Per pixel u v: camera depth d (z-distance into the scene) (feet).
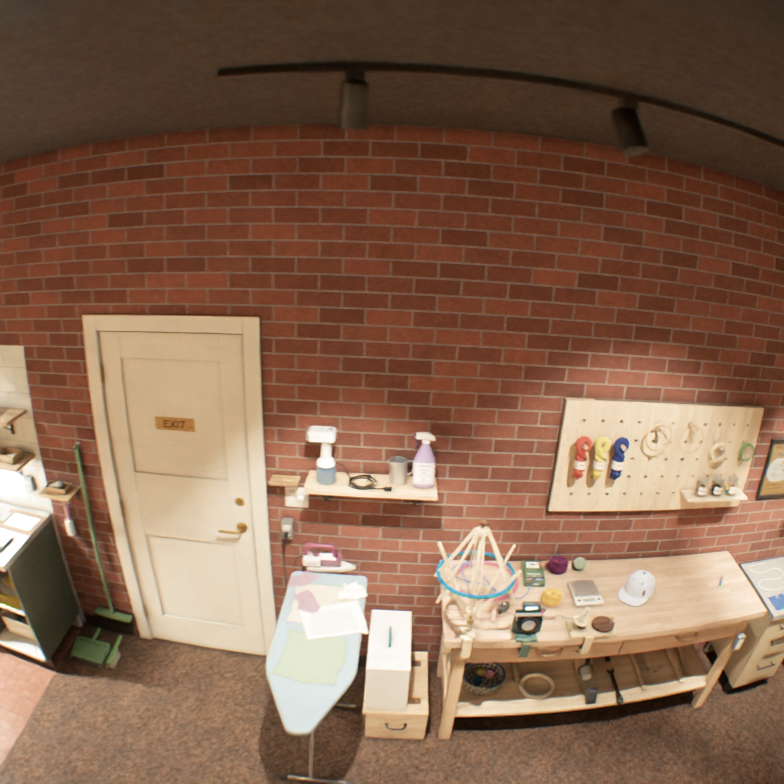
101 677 9.615
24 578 8.936
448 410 9.060
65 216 8.319
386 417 9.147
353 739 8.991
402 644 9.093
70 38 2.294
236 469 9.589
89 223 8.351
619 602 8.619
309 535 9.921
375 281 8.480
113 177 8.103
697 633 8.083
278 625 8.059
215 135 7.870
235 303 8.682
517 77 3.776
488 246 8.229
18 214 8.312
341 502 9.674
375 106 6.022
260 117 6.922
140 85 4.078
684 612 8.150
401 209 8.126
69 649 10.168
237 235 8.349
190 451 9.572
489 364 8.792
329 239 8.314
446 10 2.428
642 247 8.074
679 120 4.381
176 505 9.900
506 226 8.121
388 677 8.573
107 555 10.403
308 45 3.258
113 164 8.034
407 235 8.242
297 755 8.523
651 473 9.118
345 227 8.248
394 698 8.745
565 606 8.629
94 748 7.713
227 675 10.331
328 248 8.357
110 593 10.741
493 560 9.917
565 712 9.444
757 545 9.693
